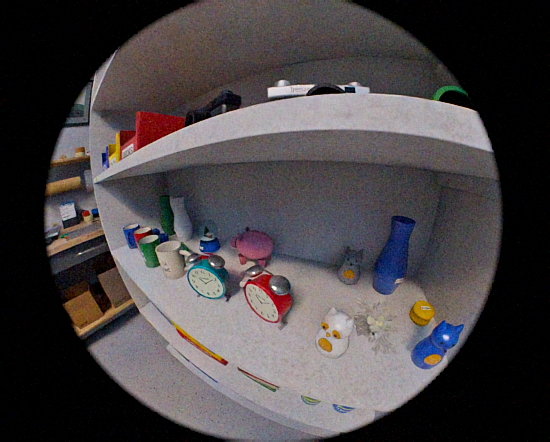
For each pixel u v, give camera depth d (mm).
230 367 448
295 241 540
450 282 211
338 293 371
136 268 442
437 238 301
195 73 371
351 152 155
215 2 128
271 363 210
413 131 50
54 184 607
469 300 140
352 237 451
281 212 533
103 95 293
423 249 357
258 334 270
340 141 95
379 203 392
